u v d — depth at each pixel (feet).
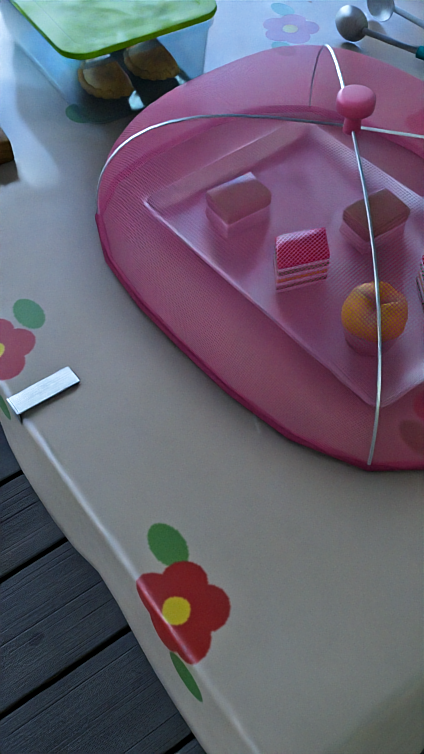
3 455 4.787
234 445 1.808
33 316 2.059
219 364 1.955
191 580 1.608
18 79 2.738
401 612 1.565
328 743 1.418
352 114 1.764
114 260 2.115
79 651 4.054
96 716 3.864
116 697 3.918
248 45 2.861
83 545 1.898
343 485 1.742
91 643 4.079
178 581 1.607
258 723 1.439
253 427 1.838
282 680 1.485
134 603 1.690
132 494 1.731
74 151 2.485
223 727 1.500
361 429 1.679
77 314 2.062
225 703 1.466
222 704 1.469
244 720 1.443
